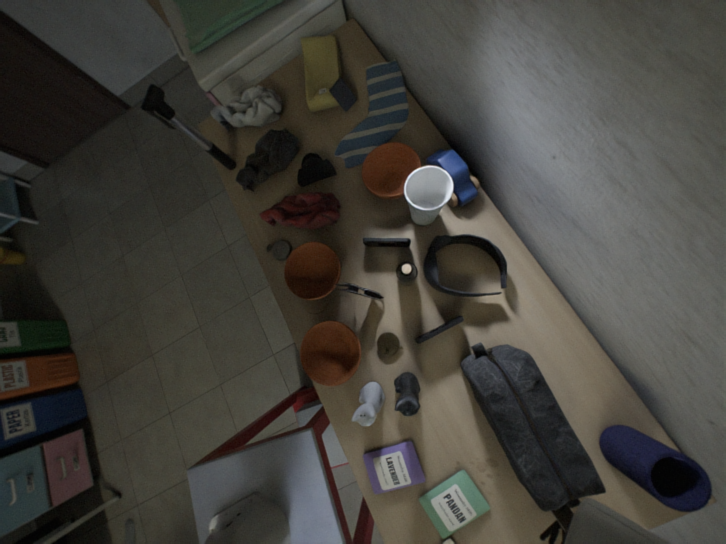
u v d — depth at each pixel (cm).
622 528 8.1
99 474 151.7
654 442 33.3
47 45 150.6
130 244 174.9
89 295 175.0
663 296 28.2
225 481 62.7
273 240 55.6
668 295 27.6
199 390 147.4
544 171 34.2
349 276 50.9
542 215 39.2
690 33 16.8
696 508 29.8
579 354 41.2
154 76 187.2
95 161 194.8
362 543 64.2
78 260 182.1
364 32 59.7
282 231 55.5
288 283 47.9
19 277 191.3
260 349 143.9
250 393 141.0
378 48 60.5
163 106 42.7
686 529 48.8
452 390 44.0
